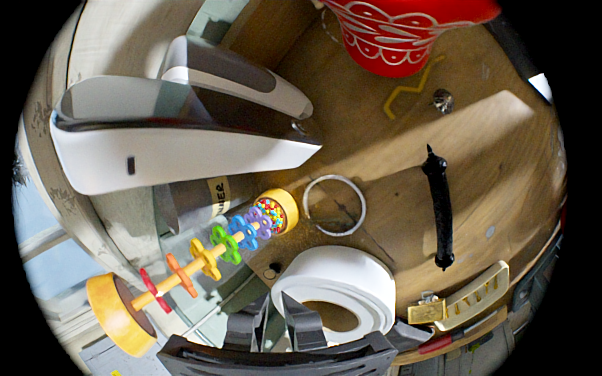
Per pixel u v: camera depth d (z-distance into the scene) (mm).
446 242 90
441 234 94
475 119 65
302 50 128
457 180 91
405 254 132
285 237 205
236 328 76
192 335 420
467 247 90
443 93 61
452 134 84
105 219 97
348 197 151
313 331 78
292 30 110
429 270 119
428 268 119
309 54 126
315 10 95
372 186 136
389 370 550
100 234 77
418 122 100
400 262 136
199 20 63
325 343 66
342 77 121
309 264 151
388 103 108
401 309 144
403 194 123
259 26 88
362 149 132
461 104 70
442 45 57
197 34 73
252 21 80
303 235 190
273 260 231
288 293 156
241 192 185
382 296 105
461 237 94
